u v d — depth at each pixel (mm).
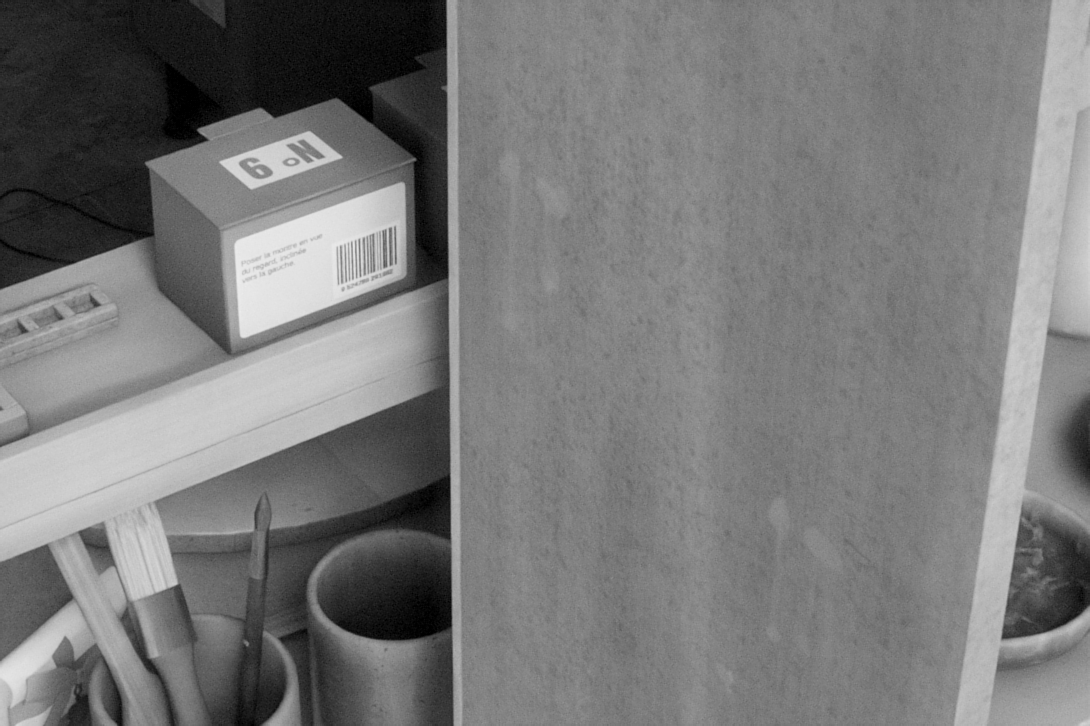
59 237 3427
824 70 921
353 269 1283
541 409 1167
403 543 1497
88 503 1179
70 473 1164
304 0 3296
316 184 1253
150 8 3478
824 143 935
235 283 1243
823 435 996
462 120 1140
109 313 1276
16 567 1647
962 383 916
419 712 1446
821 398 989
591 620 1194
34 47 3841
